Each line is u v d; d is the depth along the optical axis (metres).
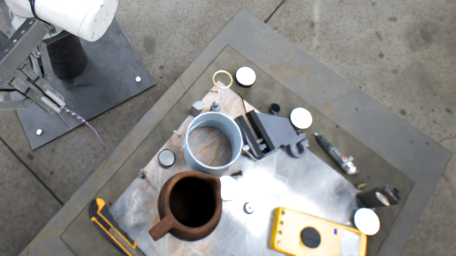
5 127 1.622
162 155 0.949
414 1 1.881
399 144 0.989
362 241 0.847
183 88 1.063
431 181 0.947
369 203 0.888
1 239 1.431
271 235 0.883
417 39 1.788
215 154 0.972
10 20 1.353
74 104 1.652
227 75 1.071
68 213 0.923
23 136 1.604
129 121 1.628
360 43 1.782
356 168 0.956
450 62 1.734
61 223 0.914
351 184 0.937
